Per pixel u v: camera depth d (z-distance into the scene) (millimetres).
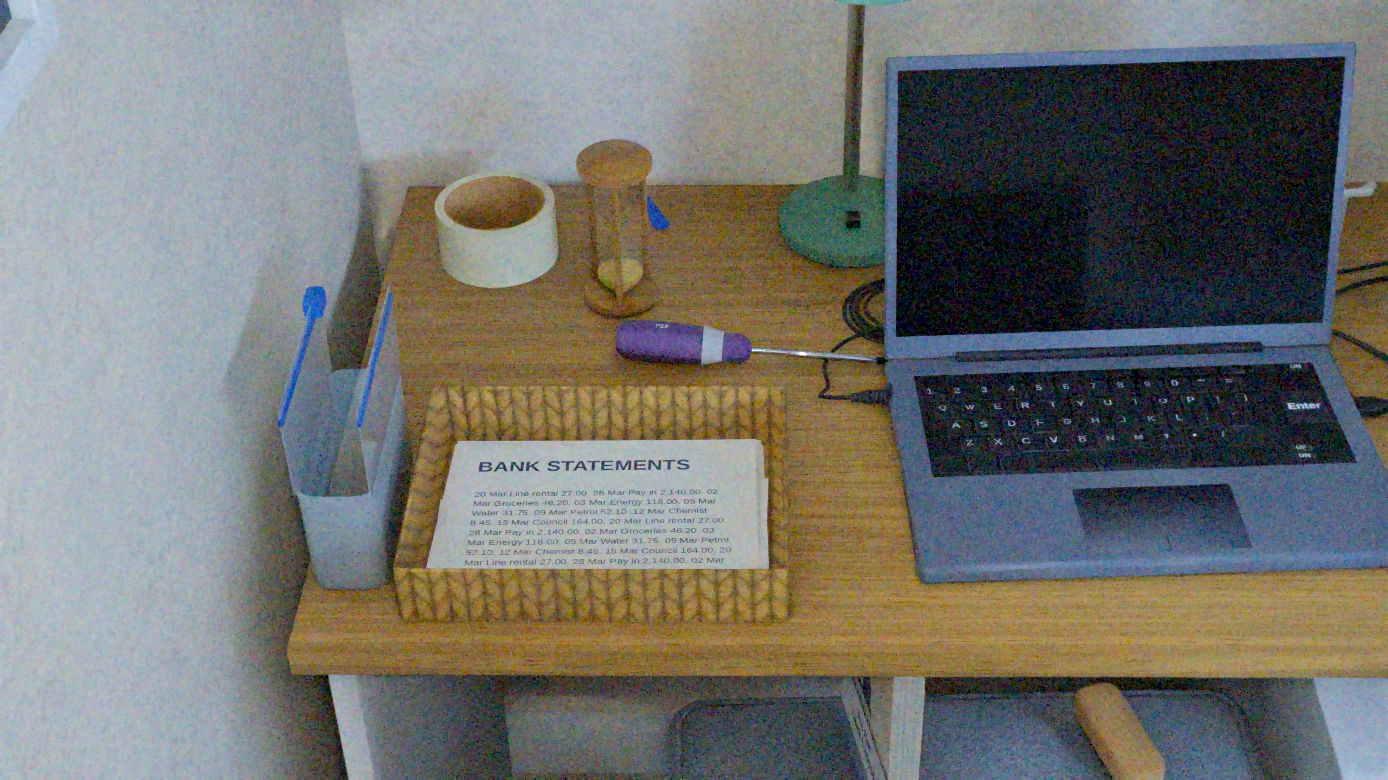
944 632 1214
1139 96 1341
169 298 1104
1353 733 1378
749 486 1305
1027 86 1337
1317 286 1391
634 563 1248
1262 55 1333
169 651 1103
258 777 1299
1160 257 1381
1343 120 1350
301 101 1423
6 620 865
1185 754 1468
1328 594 1233
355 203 1613
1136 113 1345
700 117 1608
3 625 861
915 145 1350
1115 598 1234
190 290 1145
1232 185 1364
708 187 1623
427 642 1216
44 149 912
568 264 1539
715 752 1481
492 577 1204
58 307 930
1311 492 1284
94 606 979
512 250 1498
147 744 1064
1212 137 1352
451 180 1651
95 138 982
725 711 1515
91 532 975
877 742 1364
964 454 1322
